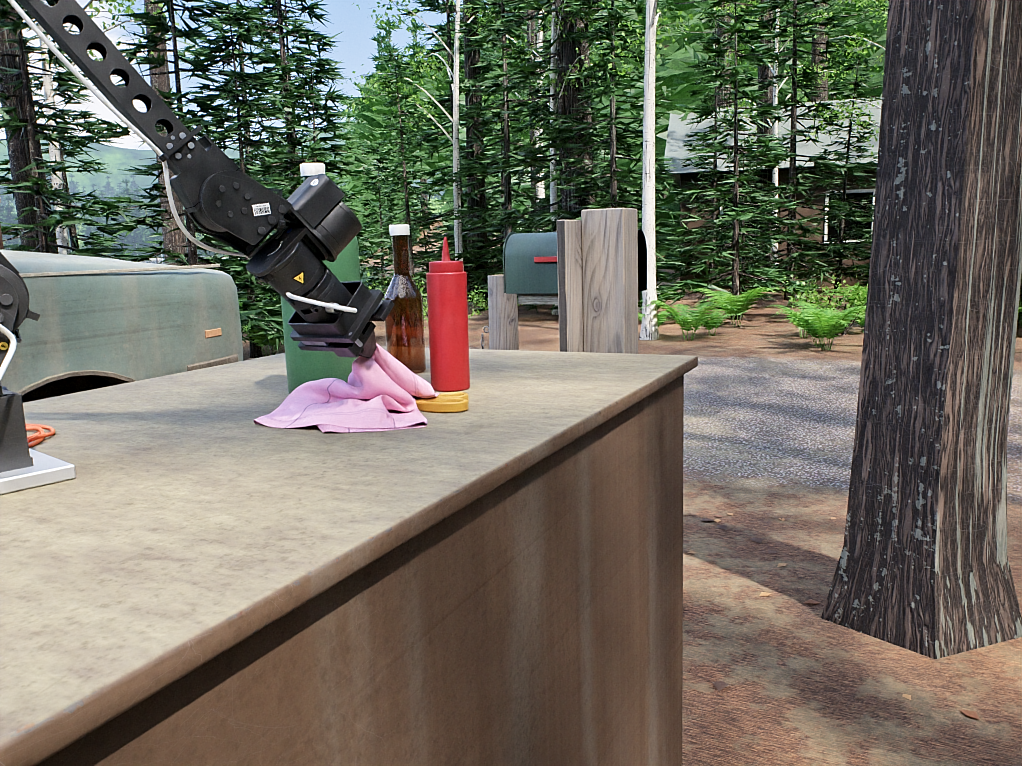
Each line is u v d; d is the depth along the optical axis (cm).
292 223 87.1
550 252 292.5
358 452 81.4
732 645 254.7
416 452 80.7
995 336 240.5
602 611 108.5
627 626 118.8
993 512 250.4
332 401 101.6
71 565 53.9
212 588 49.5
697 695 227.5
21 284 72.2
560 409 99.3
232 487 70.7
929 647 243.9
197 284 317.9
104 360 280.9
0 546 57.9
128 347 289.3
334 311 87.9
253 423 96.9
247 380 129.7
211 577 51.2
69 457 83.2
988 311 237.9
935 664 239.7
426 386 101.2
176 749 45.2
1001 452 249.0
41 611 47.0
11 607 47.7
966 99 223.6
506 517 81.2
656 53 2708.8
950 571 246.4
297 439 87.9
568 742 99.5
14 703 37.3
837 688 228.7
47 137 962.8
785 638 258.0
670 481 136.5
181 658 42.7
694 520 368.7
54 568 53.5
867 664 240.9
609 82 1179.1
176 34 872.7
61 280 266.7
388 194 1683.9
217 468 77.1
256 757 50.9
